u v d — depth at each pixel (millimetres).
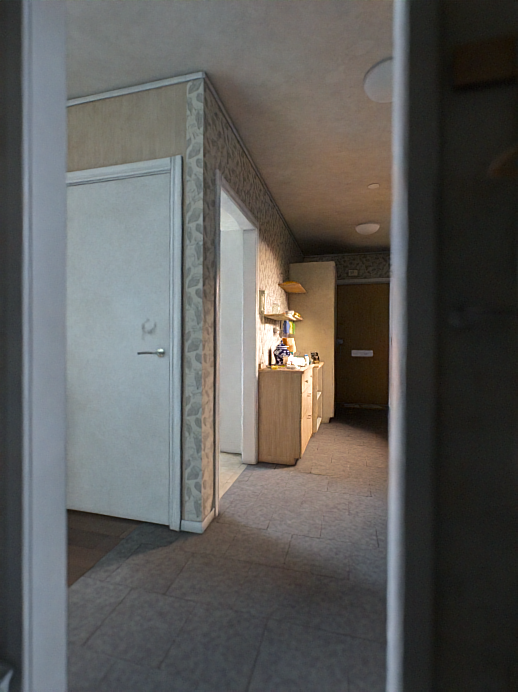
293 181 3196
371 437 3841
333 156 2758
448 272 590
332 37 1675
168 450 1975
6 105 843
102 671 1119
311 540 1859
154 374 1995
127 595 1453
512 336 566
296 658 1169
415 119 585
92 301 2104
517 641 568
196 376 1923
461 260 585
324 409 4494
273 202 3609
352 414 5034
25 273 816
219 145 2140
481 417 579
